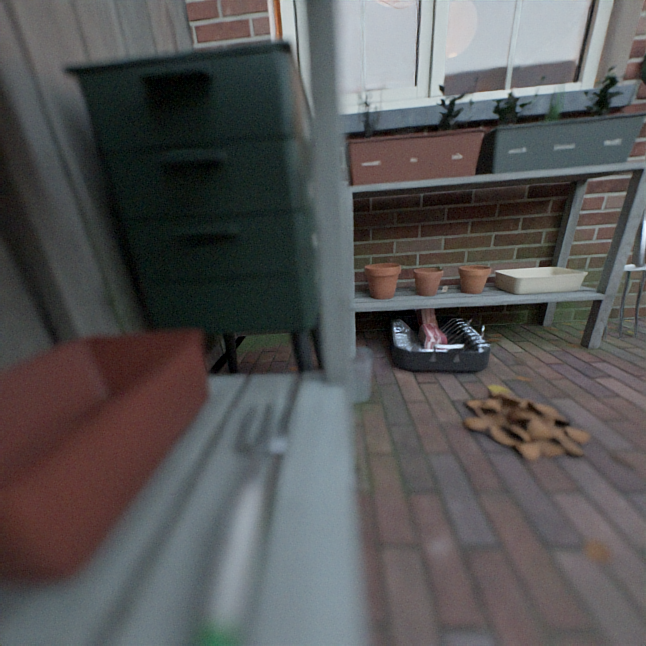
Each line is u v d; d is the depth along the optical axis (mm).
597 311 1052
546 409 772
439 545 481
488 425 735
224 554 224
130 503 293
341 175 377
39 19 492
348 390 504
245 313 634
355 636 194
